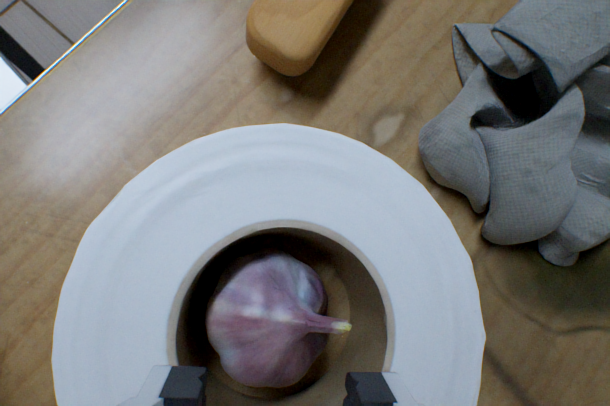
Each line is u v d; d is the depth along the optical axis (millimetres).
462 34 212
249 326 146
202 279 185
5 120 181
